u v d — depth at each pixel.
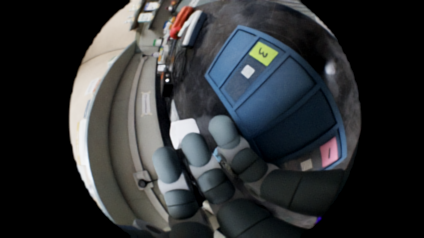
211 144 0.158
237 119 0.098
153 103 0.451
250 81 0.079
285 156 0.058
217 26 0.090
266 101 0.070
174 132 0.166
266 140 0.075
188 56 0.180
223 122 0.068
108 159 0.131
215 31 0.097
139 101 0.393
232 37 0.076
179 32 0.168
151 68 0.559
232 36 0.074
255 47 0.061
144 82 0.465
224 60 0.097
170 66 0.339
